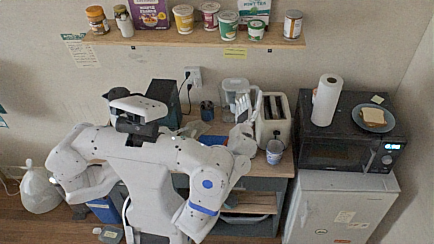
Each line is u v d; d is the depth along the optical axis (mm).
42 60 1735
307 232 1789
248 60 1658
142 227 1108
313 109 1402
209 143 1618
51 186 2269
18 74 1817
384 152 1408
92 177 1171
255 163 1528
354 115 1443
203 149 893
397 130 1393
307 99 1549
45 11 1522
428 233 1404
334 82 1305
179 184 1630
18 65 1770
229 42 1365
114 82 1819
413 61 1580
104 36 1412
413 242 1525
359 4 1409
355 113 1456
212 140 1633
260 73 1714
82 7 1496
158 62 1700
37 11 1525
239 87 1559
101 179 1166
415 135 1539
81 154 918
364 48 1567
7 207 2376
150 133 846
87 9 1359
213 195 860
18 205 2387
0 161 2463
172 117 1630
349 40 1540
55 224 2274
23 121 2109
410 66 1608
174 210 1064
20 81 1855
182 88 1822
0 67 1787
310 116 1463
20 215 2328
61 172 964
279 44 1349
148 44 1380
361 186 1492
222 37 1375
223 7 1456
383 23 1467
